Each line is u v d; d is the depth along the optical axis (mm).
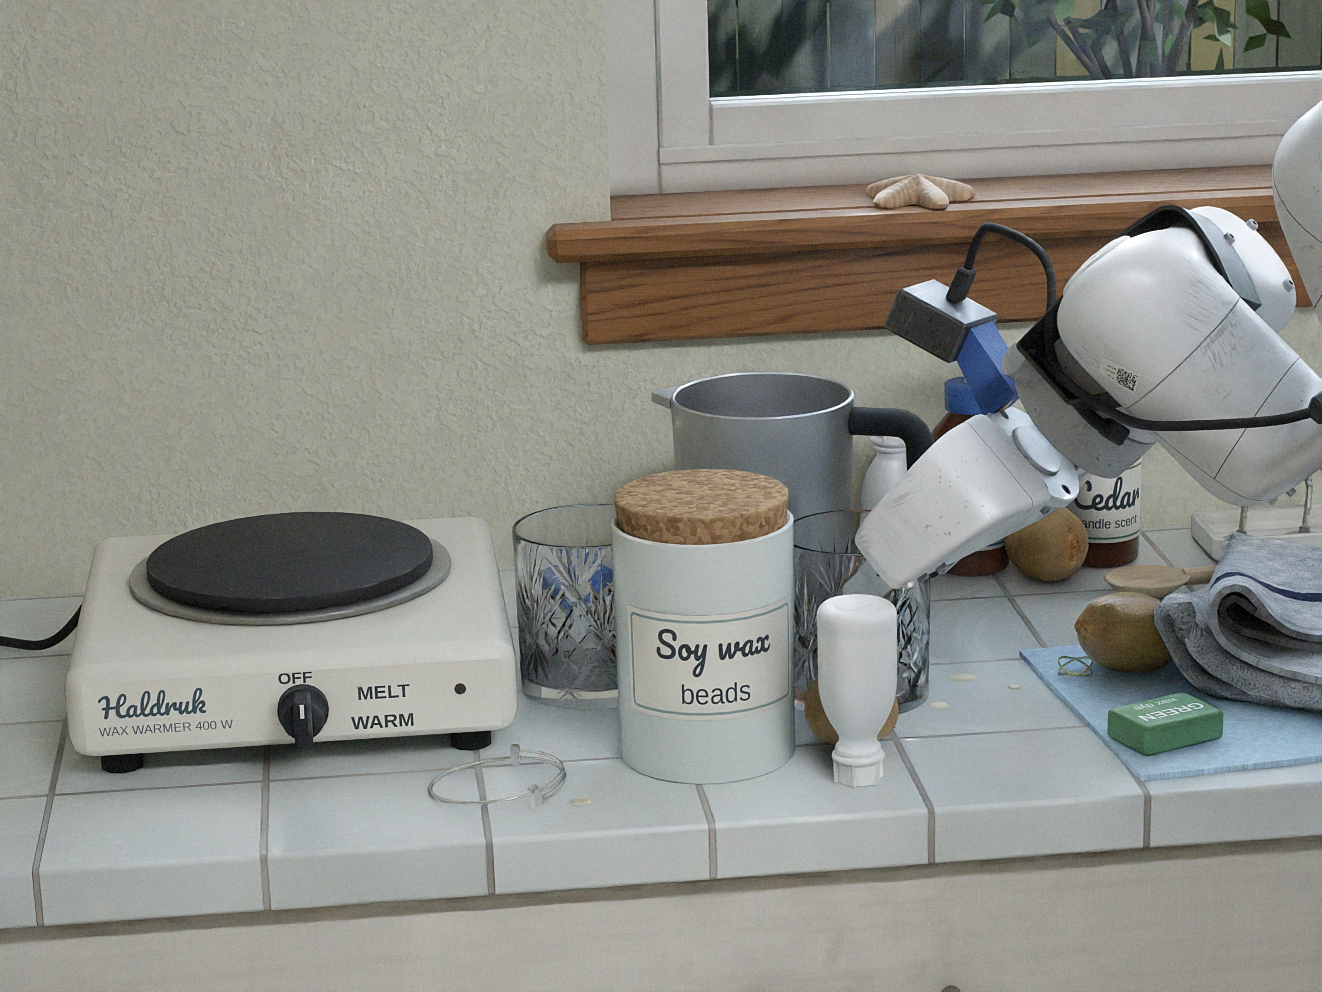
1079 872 1525
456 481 1882
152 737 1550
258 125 1807
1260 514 1900
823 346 1883
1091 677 1655
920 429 1715
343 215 1828
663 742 1531
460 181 1830
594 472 1890
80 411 1844
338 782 1549
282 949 1490
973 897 1523
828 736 1550
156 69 1792
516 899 1496
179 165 1809
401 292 1845
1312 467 1388
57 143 1797
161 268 1825
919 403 1901
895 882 1516
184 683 1543
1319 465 1388
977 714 1616
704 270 1849
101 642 1578
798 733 1597
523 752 1562
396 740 1604
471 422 1873
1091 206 1850
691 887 1504
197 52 1791
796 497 1705
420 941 1497
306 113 1808
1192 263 1416
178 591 1623
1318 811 1517
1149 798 1505
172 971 1487
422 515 1886
